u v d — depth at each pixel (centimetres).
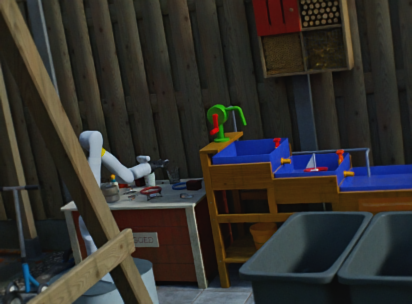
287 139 397.6
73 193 211.3
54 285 187.9
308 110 407.7
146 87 446.4
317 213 229.9
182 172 452.7
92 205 212.2
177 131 446.3
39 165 498.6
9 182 509.0
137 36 439.4
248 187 373.1
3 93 472.4
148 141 456.1
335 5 384.7
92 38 455.5
